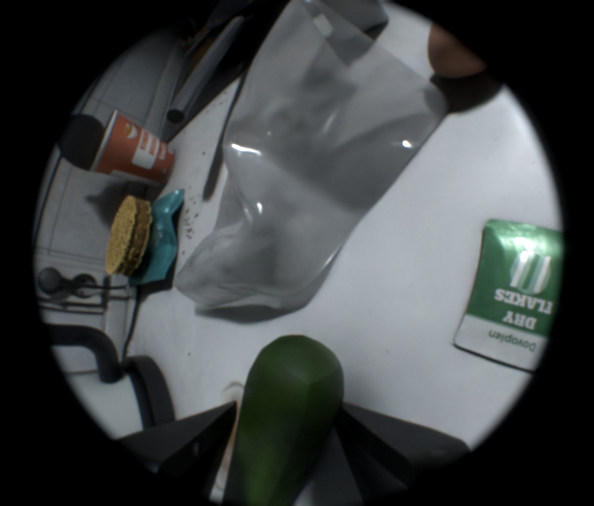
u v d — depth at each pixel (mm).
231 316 193
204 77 196
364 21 158
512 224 91
